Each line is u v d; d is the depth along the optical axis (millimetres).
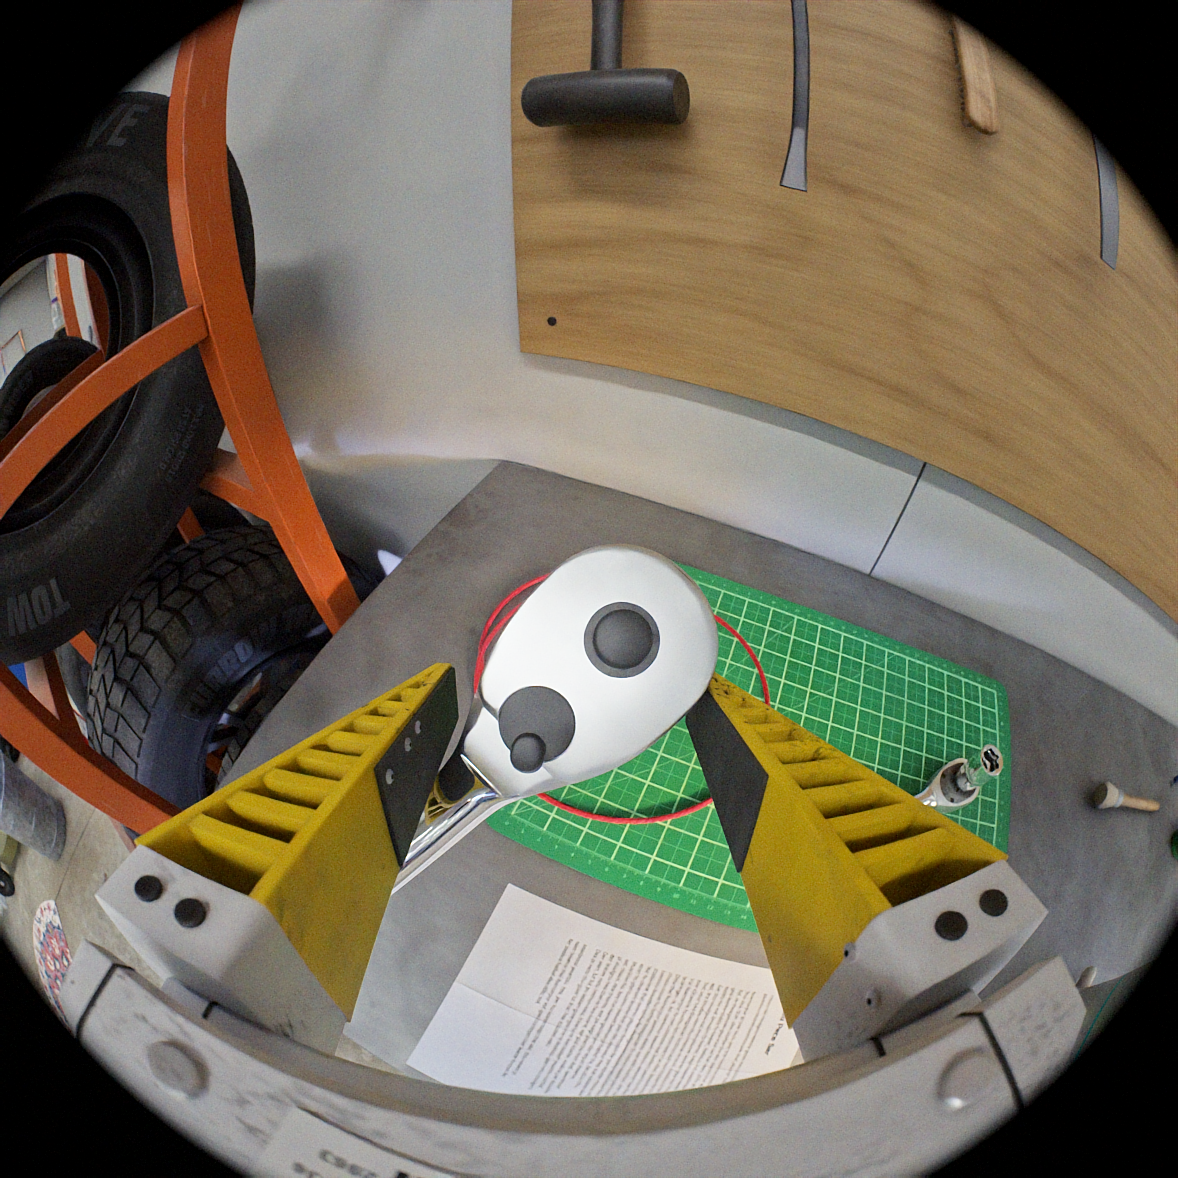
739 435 439
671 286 343
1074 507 263
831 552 478
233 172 224
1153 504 185
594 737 95
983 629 412
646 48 175
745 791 75
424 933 245
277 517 379
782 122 195
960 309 233
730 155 236
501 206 353
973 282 211
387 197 373
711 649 98
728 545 492
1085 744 291
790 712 358
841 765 67
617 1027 204
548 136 269
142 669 422
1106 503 233
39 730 148
